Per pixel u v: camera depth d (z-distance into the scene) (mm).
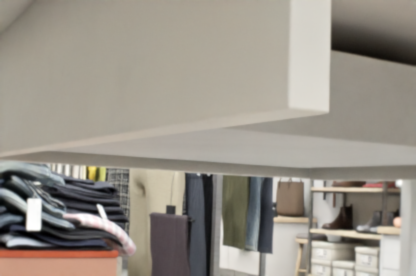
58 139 389
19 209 2041
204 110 231
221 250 4960
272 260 4435
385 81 508
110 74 318
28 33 484
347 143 509
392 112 510
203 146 608
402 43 560
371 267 3712
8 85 533
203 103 232
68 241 2052
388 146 522
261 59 201
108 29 326
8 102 528
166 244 2209
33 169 2061
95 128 331
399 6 452
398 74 516
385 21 493
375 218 3941
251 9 208
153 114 269
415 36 533
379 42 561
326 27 196
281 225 4489
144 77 281
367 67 499
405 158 666
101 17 337
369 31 525
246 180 2931
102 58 331
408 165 822
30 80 465
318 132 471
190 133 478
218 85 223
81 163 816
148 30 281
